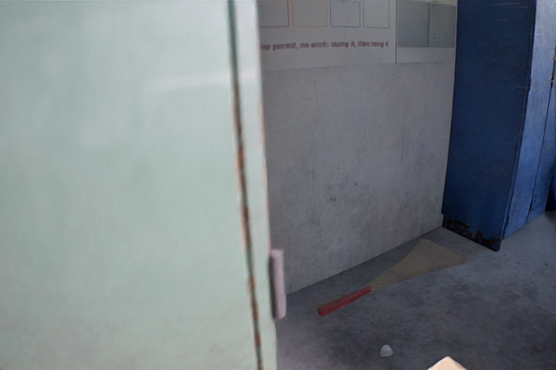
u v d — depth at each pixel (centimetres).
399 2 156.5
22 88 16.1
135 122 19.7
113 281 21.6
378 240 198.1
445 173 214.3
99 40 17.4
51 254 19.1
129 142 19.8
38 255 18.7
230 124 22.7
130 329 23.1
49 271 19.3
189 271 24.2
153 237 22.2
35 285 19.0
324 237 175.9
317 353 138.3
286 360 135.7
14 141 16.6
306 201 163.6
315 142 156.8
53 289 19.7
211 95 21.5
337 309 162.5
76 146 18.4
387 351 132.4
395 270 182.5
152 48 19.0
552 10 153.1
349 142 166.6
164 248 22.8
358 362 132.3
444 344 136.1
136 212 21.2
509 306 151.7
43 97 16.8
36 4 15.3
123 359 23.4
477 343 134.0
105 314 21.8
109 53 17.9
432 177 208.1
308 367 131.8
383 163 182.3
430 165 203.7
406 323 150.1
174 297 24.1
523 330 136.5
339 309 162.4
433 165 205.3
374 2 149.4
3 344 18.7
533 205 198.9
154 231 22.1
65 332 20.7
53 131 17.5
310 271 177.9
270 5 126.7
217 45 20.8
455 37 185.8
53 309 19.9
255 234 26.3
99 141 18.9
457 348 133.1
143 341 23.8
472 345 133.4
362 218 185.9
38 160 17.5
